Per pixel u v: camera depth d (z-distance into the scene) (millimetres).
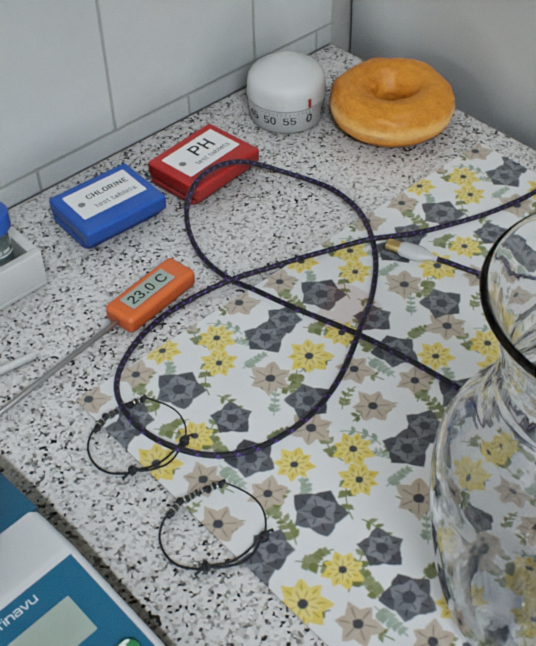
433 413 624
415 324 679
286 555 556
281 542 562
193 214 769
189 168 775
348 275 714
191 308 697
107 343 676
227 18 834
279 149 824
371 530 566
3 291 693
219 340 673
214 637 524
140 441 615
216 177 769
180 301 702
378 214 761
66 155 792
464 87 877
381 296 698
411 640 519
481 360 654
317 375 649
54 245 748
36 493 591
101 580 500
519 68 820
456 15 843
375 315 685
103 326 687
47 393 646
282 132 837
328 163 809
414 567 549
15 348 674
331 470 596
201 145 796
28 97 739
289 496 584
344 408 629
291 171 791
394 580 543
